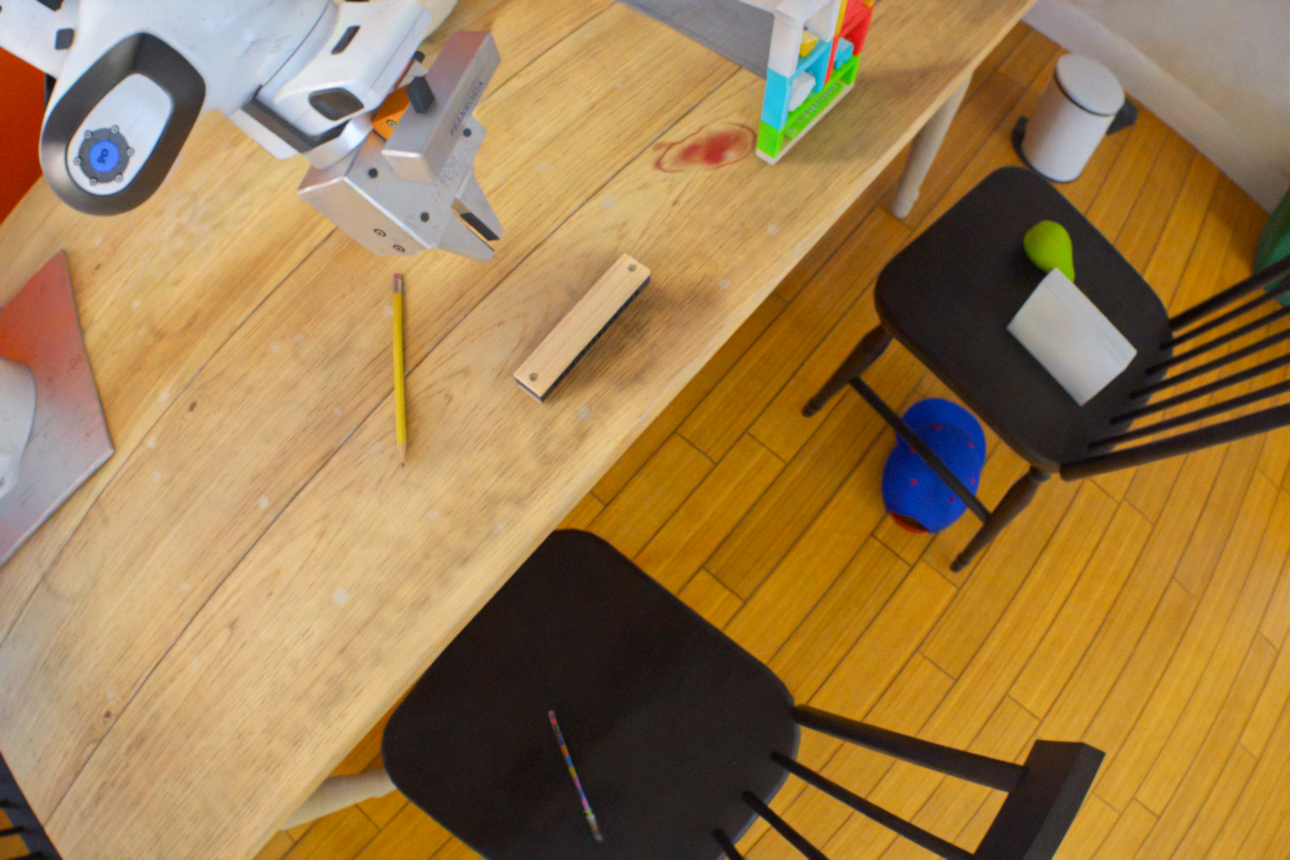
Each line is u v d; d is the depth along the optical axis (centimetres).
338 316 63.5
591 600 85.2
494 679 82.0
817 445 138.2
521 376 58.6
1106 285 98.8
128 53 27.2
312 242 66.5
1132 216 156.6
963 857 38.0
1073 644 123.4
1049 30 176.6
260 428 60.0
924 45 74.4
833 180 67.5
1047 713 119.2
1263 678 117.0
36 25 29.8
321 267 65.4
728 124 70.0
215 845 46.9
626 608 84.8
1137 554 128.7
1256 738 112.4
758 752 78.7
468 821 75.9
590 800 77.0
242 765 49.7
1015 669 122.4
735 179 67.6
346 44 33.5
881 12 76.3
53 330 63.3
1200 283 150.2
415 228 43.0
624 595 85.3
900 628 126.1
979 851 37.2
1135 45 159.4
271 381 61.5
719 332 62.3
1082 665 121.8
